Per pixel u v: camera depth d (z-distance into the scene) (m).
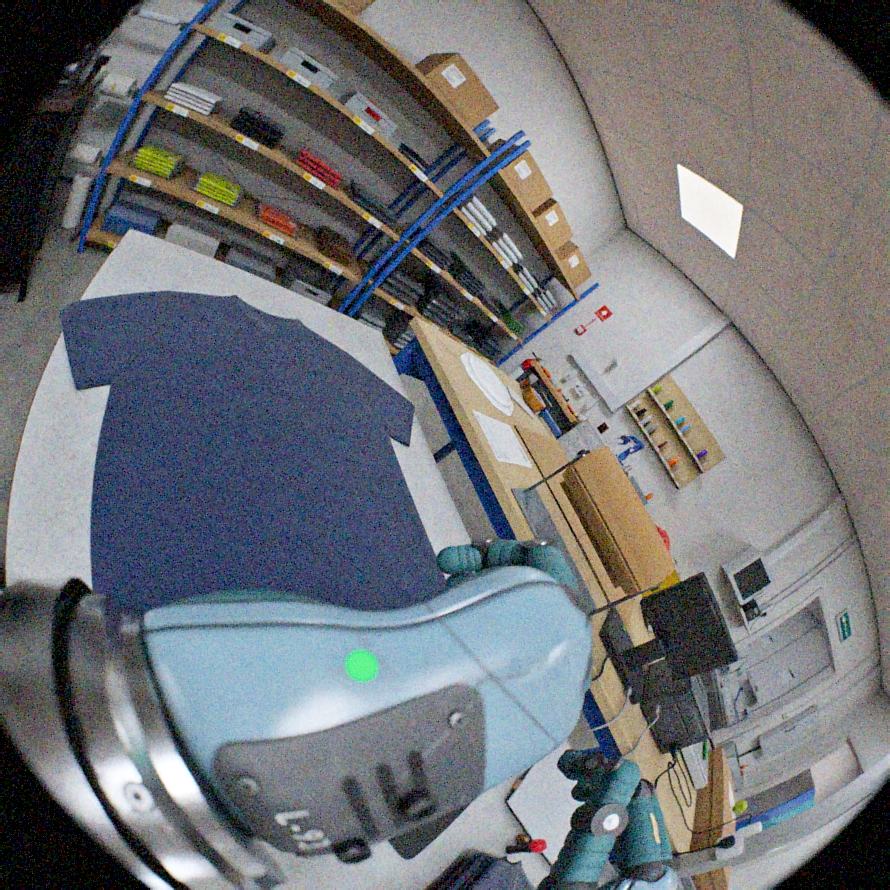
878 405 0.737
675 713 0.483
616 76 0.948
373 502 0.494
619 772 0.058
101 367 0.216
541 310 2.850
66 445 0.156
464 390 0.839
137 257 0.306
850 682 0.804
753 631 1.714
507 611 0.051
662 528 2.396
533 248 2.734
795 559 1.622
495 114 1.466
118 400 0.229
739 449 2.081
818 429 1.525
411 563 0.477
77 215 0.537
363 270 2.025
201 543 0.252
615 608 0.722
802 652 2.108
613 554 0.570
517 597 0.054
